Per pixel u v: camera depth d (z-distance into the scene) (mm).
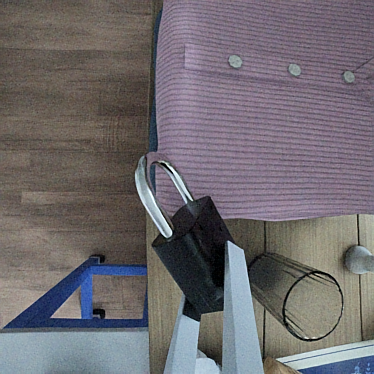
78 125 1016
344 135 186
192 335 110
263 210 175
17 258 922
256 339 79
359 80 191
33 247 937
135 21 1105
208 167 171
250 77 184
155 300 254
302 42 195
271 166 176
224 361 70
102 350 360
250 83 185
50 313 459
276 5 195
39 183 967
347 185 182
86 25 1066
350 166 184
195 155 171
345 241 297
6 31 1005
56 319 395
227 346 74
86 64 1047
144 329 380
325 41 196
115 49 1075
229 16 188
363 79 191
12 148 962
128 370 363
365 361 285
